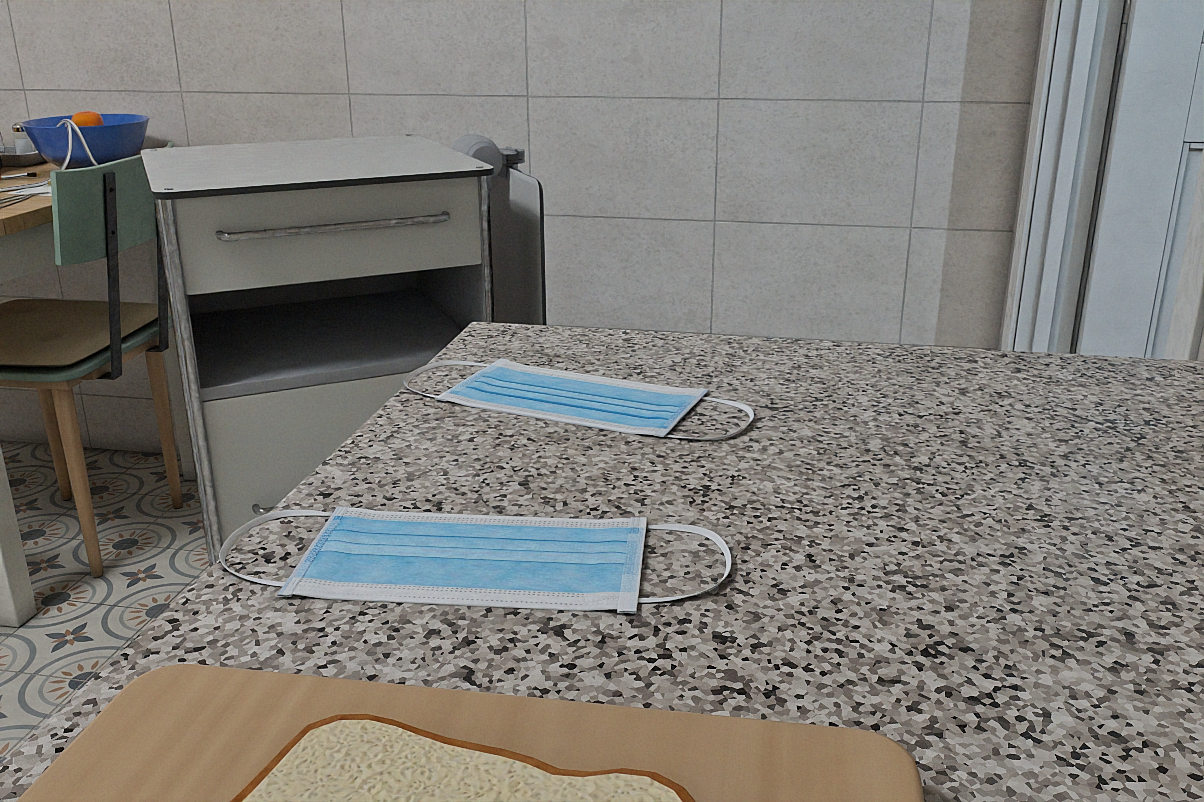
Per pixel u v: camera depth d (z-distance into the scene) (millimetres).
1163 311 1940
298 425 1523
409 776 260
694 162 2221
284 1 2273
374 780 259
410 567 410
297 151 1668
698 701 334
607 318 2377
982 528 439
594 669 350
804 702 333
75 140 2168
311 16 2273
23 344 2027
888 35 2065
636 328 2372
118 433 2746
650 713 303
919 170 2139
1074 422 546
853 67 2097
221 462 1494
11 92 2472
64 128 2149
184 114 2408
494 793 255
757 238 2250
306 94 2335
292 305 1832
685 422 549
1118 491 471
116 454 2739
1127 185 1872
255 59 2330
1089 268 1966
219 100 2379
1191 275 1098
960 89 2073
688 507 459
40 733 321
